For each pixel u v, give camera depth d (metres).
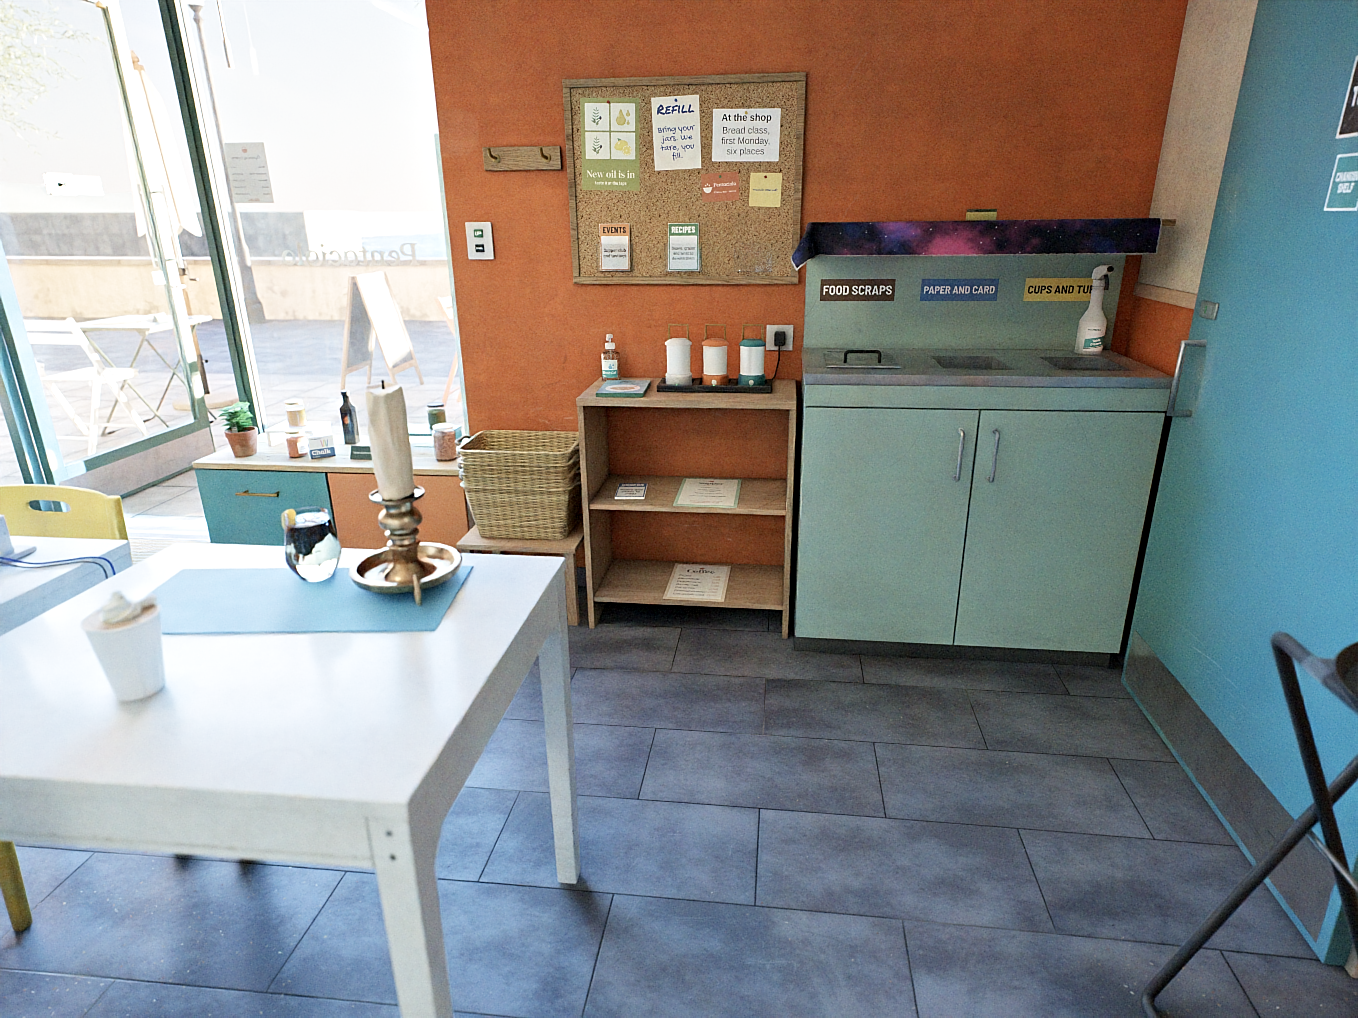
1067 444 2.333
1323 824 1.319
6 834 1.019
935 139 2.554
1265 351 1.824
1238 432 1.918
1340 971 1.581
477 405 3.025
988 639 2.563
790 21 2.494
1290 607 1.707
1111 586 2.458
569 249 2.797
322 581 1.473
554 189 2.738
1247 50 2.046
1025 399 2.305
